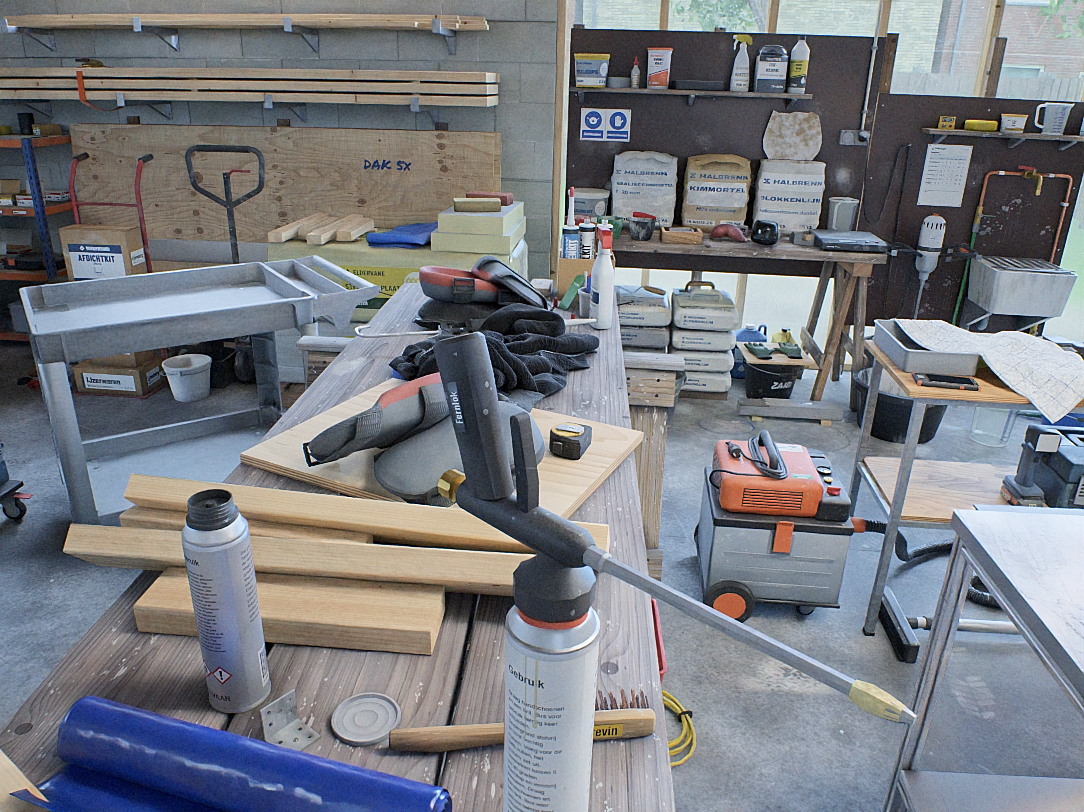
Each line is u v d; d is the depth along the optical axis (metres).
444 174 4.319
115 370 3.975
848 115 4.042
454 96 3.885
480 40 4.172
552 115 4.274
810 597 2.401
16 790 0.716
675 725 2.047
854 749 1.980
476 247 3.589
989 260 4.083
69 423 2.342
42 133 4.433
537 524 0.504
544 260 4.576
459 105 3.897
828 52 3.944
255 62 4.335
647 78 3.998
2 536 2.787
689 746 1.982
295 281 3.127
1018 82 11.282
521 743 0.541
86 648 0.927
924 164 4.088
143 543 1.001
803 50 3.842
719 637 2.380
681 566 2.727
